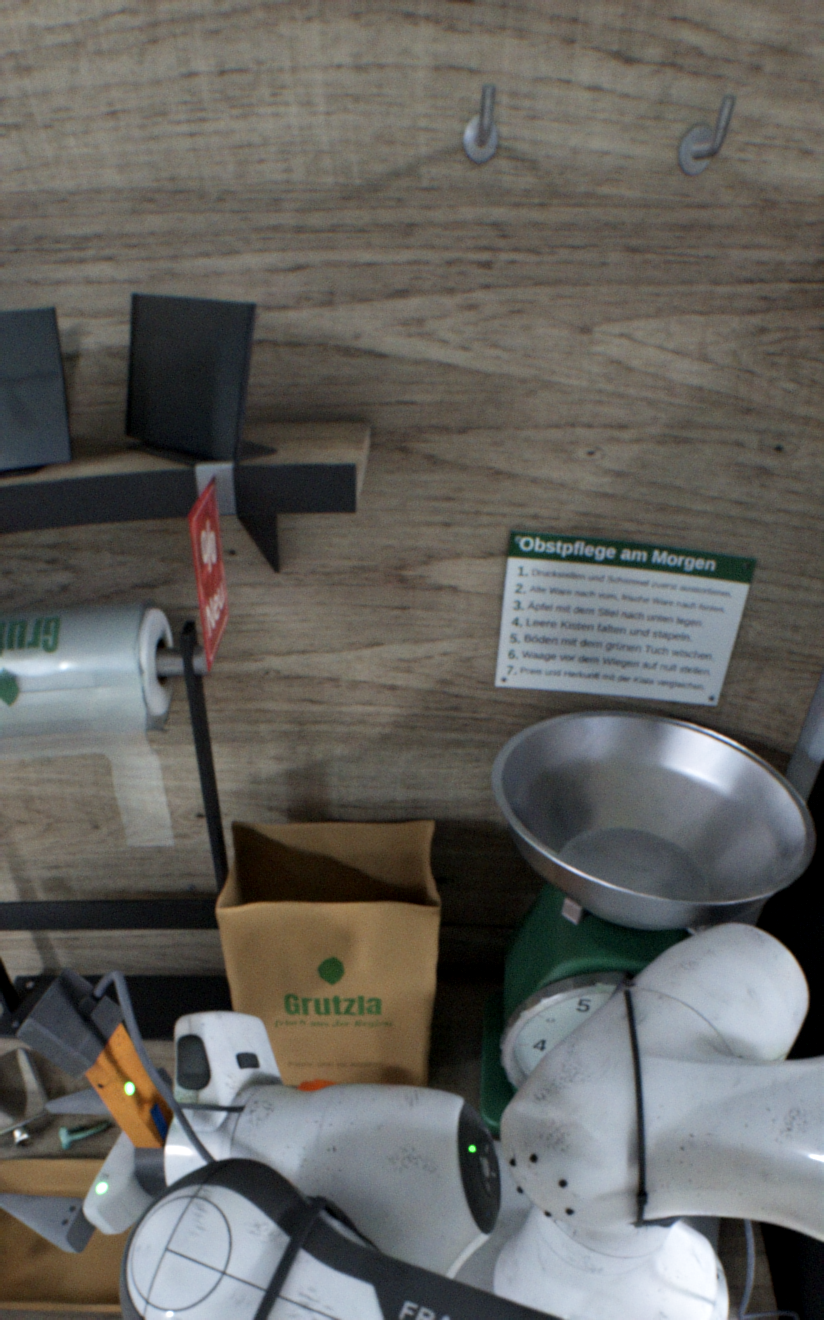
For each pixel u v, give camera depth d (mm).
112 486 449
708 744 743
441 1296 322
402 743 807
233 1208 351
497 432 563
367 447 541
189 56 386
